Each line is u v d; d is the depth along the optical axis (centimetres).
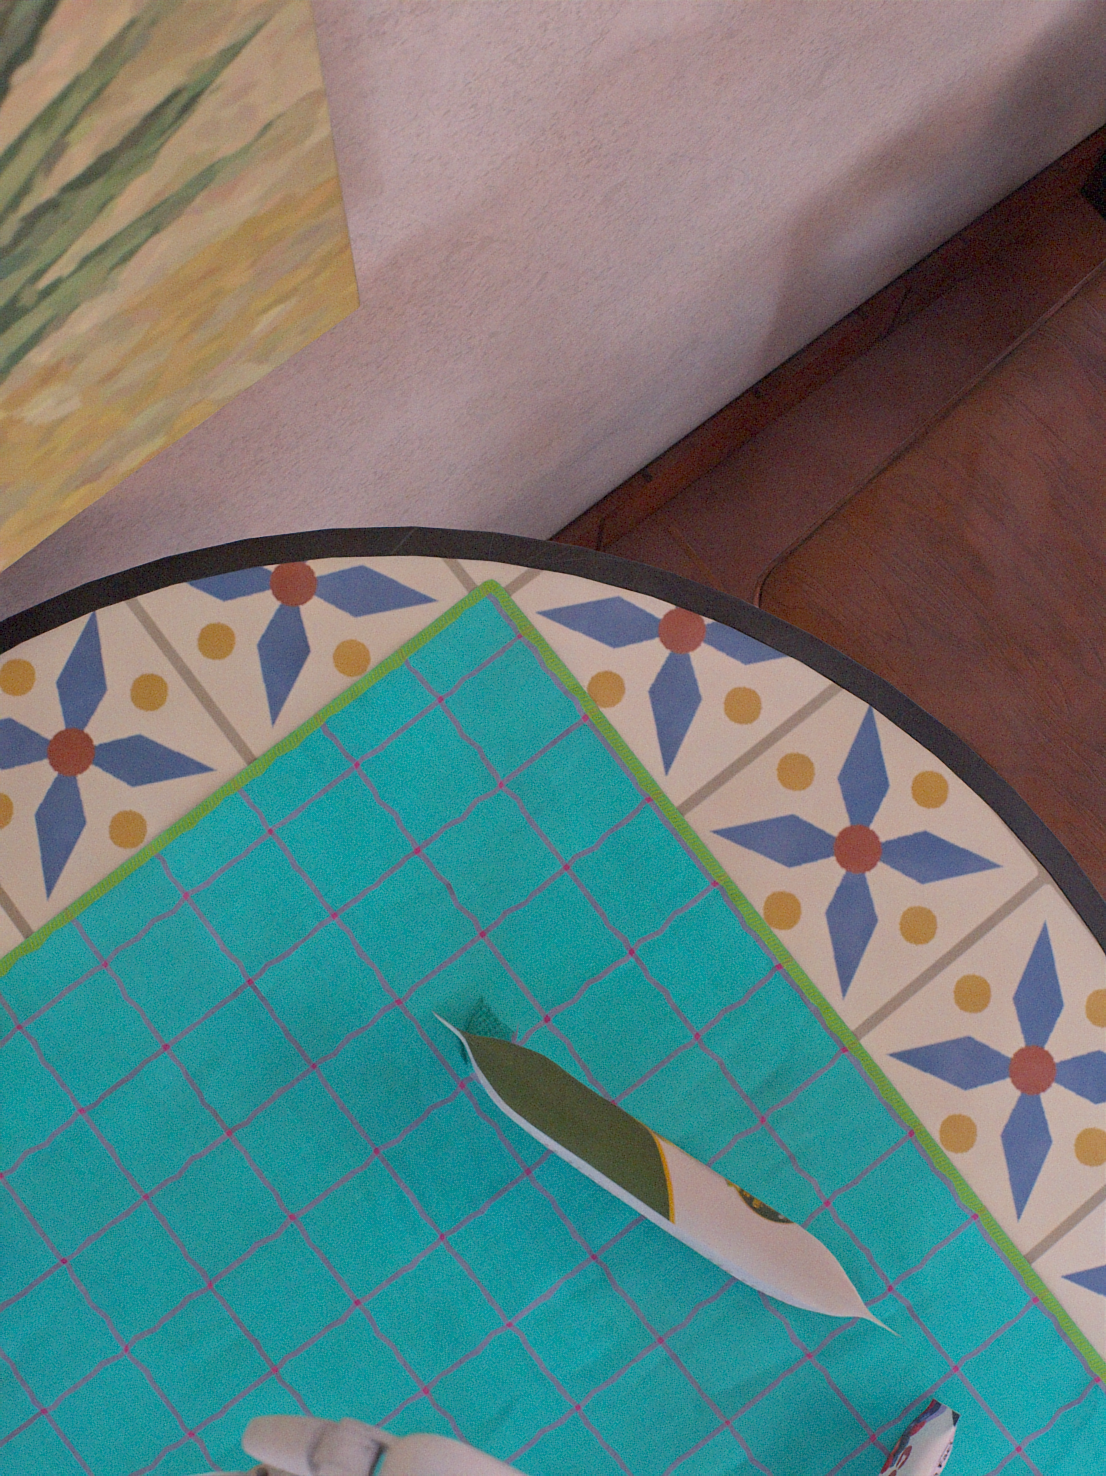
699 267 111.2
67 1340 70.2
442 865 73.6
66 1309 70.4
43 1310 70.4
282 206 61.9
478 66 71.3
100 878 73.4
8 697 74.6
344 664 75.1
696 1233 64.4
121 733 74.4
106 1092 71.9
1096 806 102.4
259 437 88.2
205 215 58.9
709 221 105.3
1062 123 140.1
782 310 132.2
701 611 75.6
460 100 72.7
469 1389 70.1
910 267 146.9
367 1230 71.1
